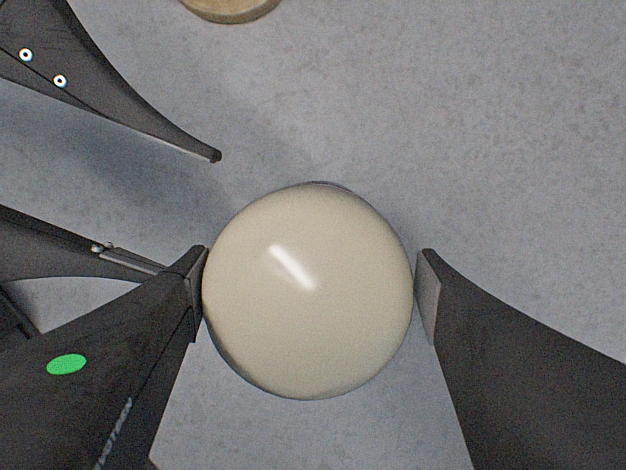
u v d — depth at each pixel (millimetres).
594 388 73
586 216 491
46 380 73
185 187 507
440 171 494
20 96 508
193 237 510
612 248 492
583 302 498
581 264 495
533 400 72
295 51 492
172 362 105
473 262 499
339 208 116
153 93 501
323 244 112
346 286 112
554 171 490
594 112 484
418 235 500
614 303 496
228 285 115
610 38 478
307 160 499
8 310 476
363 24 488
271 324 113
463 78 487
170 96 501
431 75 488
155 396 94
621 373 77
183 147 159
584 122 485
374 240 114
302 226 113
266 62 494
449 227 498
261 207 118
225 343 118
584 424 66
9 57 147
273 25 491
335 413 517
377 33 488
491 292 501
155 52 498
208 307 119
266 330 114
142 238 513
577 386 74
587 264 495
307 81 494
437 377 509
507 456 74
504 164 491
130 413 81
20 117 509
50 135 509
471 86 487
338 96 494
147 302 99
